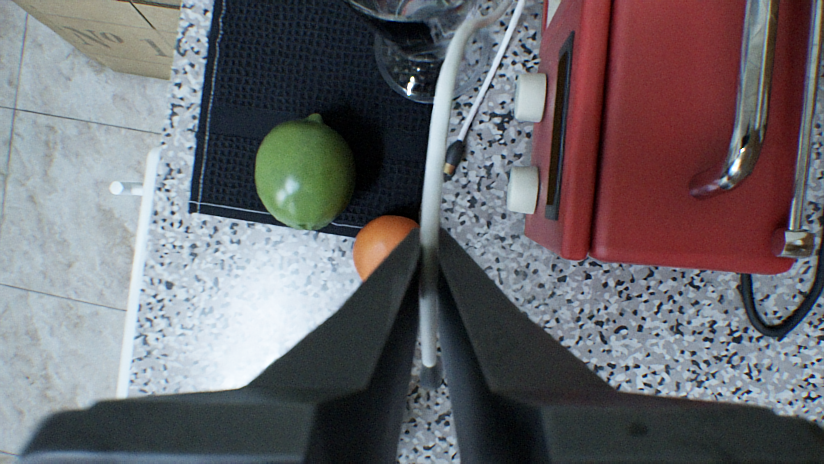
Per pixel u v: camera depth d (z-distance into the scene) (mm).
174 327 411
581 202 235
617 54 231
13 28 1320
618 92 232
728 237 231
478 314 90
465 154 386
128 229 1331
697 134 230
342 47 385
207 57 393
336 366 78
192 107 399
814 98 215
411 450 403
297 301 402
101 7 990
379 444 86
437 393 399
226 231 403
